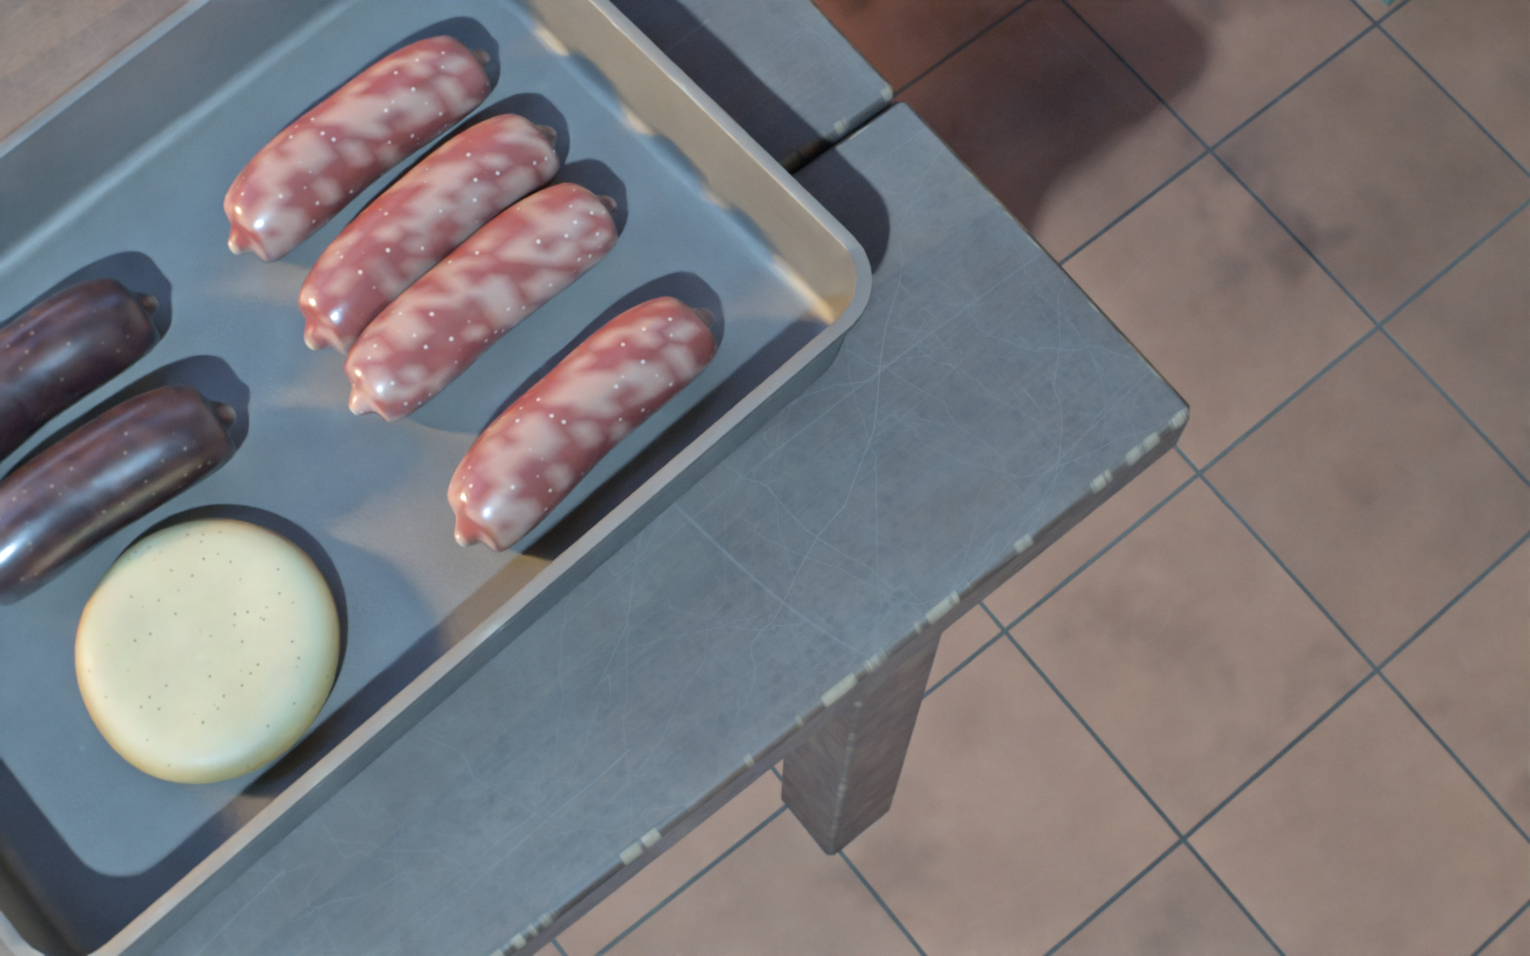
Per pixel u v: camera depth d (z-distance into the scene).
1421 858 1.517
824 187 0.854
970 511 0.804
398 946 0.744
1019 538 0.800
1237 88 1.749
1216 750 1.546
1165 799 1.533
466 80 0.836
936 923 1.500
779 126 0.864
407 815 0.761
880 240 0.845
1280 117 1.739
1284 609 1.585
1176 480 1.623
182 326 0.826
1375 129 1.736
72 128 0.814
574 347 0.823
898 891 1.508
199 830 0.754
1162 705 1.558
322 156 0.815
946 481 0.808
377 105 0.823
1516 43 1.768
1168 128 1.735
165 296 0.831
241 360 0.821
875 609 0.790
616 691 0.778
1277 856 1.517
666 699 0.777
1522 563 1.599
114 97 0.820
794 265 0.829
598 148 0.855
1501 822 1.526
